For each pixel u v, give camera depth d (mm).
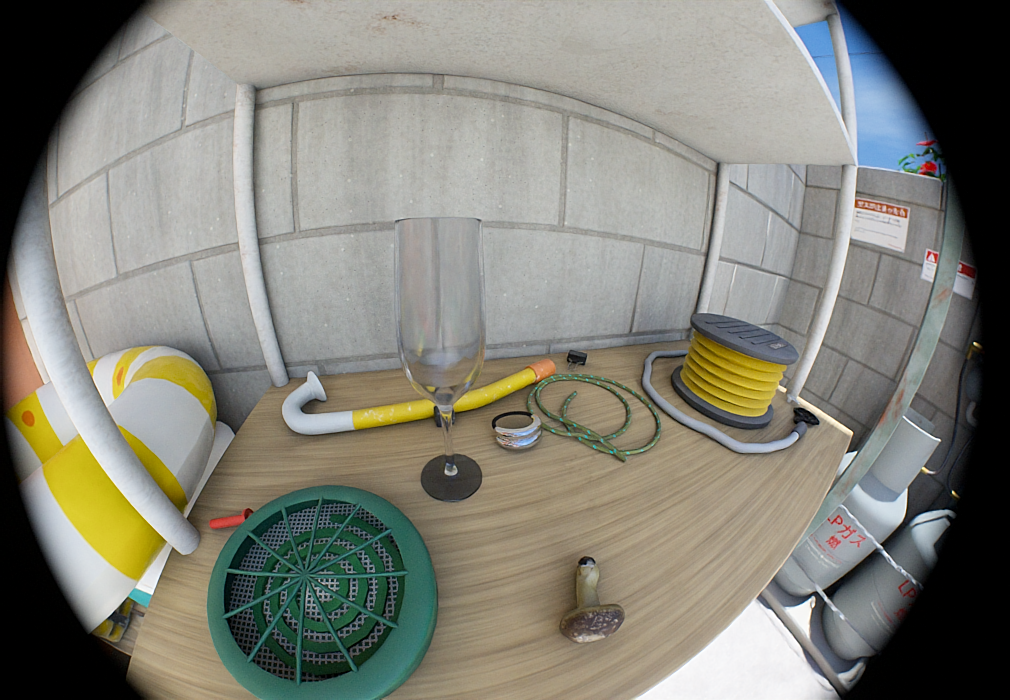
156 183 182
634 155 377
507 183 355
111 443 67
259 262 285
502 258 402
